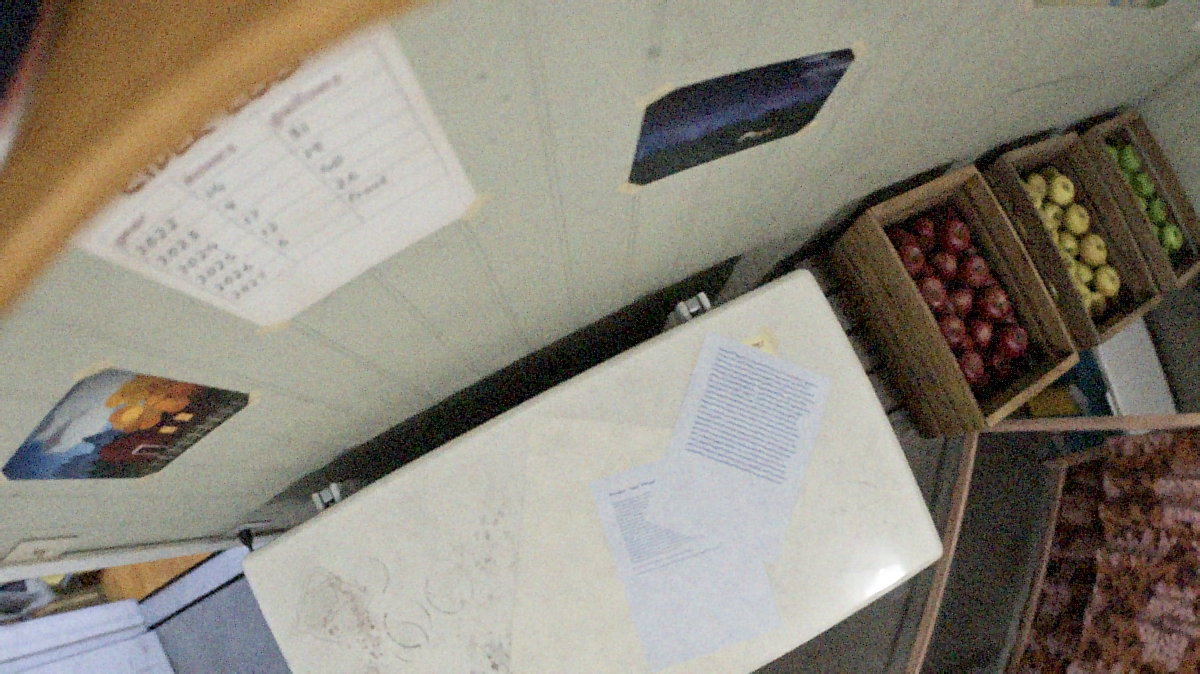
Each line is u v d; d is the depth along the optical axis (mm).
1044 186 1095
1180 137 958
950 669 1752
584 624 920
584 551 924
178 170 262
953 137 870
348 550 927
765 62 452
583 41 342
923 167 997
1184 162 993
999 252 1065
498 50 317
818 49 455
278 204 351
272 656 1764
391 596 924
